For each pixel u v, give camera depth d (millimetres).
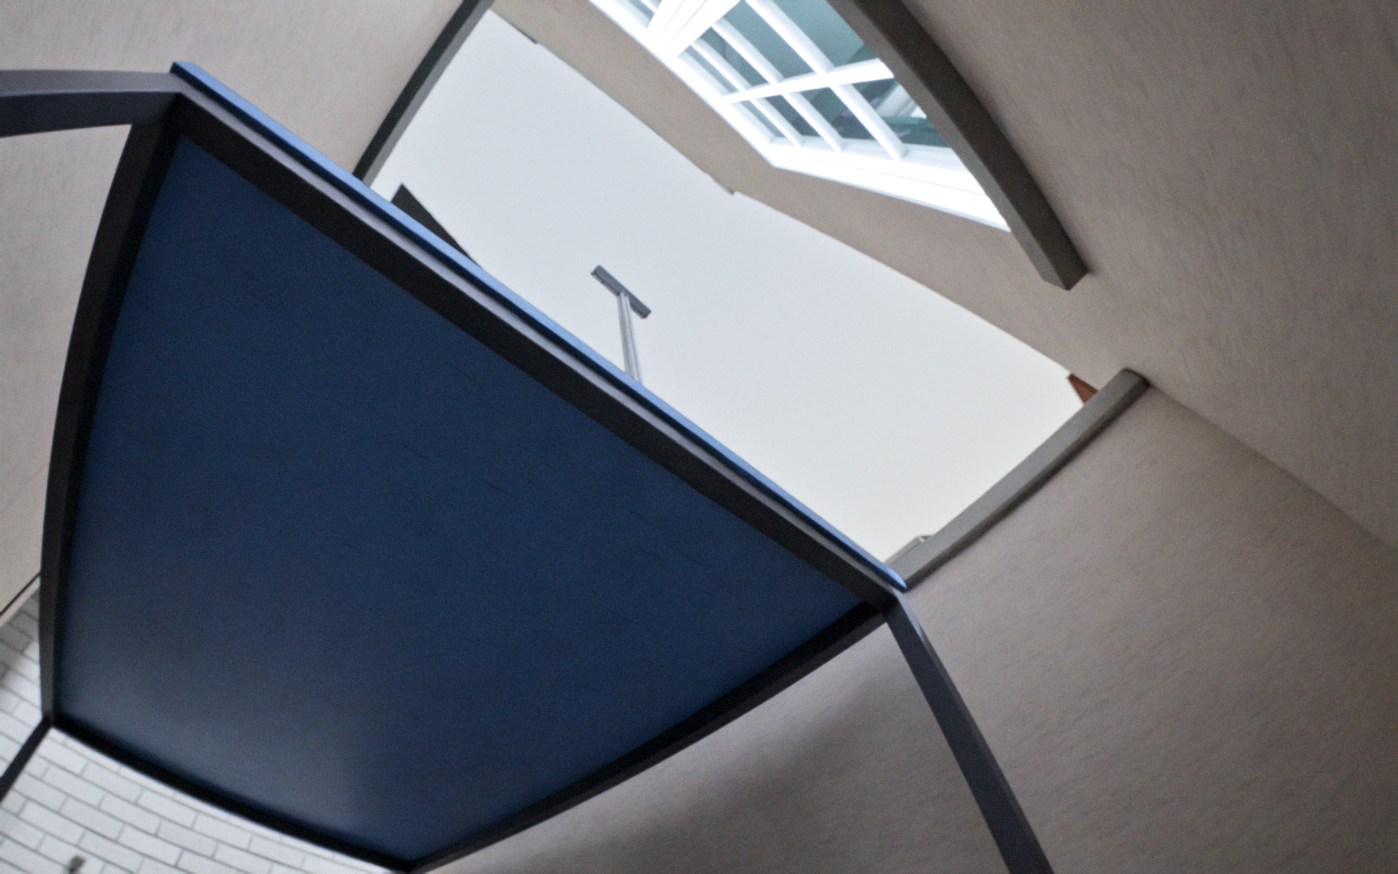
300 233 562
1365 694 337
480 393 669
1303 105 222
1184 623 570
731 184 4052
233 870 1479
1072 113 459
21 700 1358
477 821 1308
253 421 676
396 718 1030
